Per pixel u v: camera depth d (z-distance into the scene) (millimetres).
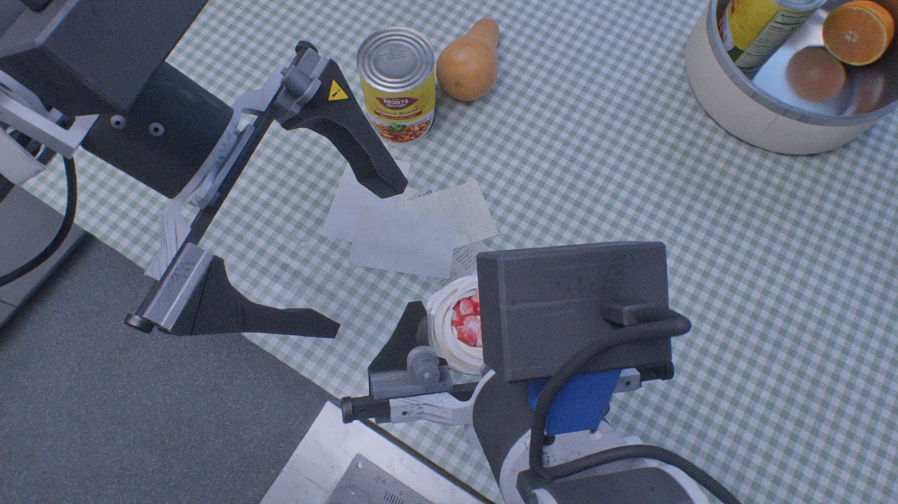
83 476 1277
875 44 625
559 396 218
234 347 1377
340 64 675
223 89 662
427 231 602
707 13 618
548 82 669
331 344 564
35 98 242
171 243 278
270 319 297
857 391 553
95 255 1451
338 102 331
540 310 205
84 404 1329
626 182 626
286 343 564
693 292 585
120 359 1365
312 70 325
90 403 1330
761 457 532
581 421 230
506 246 600
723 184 627
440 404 282
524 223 609
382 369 297
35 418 1318
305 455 853
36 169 271
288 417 1324
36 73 192
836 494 522
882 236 608
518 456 231
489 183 625
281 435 1310
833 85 659
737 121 619
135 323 265
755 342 569
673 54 684
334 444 859
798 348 567
